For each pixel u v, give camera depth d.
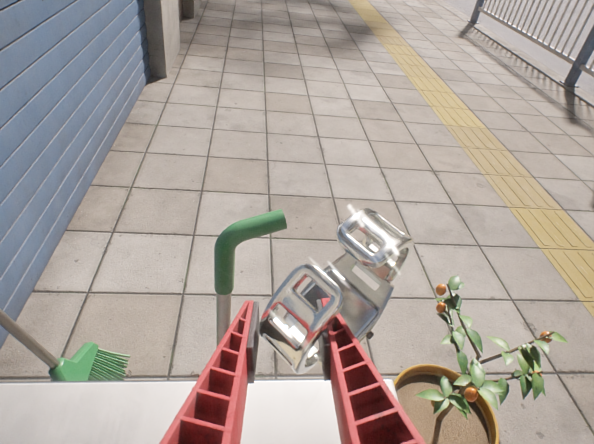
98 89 1.833
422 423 0.965
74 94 1.580
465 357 0.867
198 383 0.107
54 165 1.456
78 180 1.660
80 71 1.627
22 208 1.247
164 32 2.685
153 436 0.347
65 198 1.542
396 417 0.096
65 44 1.485
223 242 0.510
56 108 1.440
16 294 1.234
